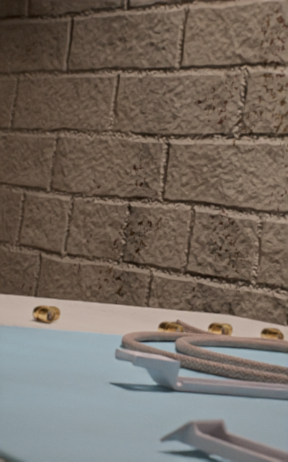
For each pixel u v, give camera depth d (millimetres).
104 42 1423
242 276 1199
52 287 1448
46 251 1466
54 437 305
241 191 1214
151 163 1330
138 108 1359
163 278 1292
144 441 318
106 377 449
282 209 1167
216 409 402
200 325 855
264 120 1200
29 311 758
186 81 1300
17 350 500
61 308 829
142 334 620
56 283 1442
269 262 1172
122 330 709
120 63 1394
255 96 1214
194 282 1253
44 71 1515
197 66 1289
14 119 1556
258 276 1182
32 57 1540
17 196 1529
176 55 1318
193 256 1259
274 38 1203
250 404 428
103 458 286
